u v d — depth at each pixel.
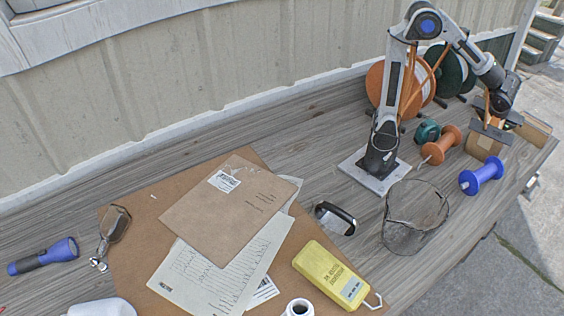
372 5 0.923
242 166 0.830
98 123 0.668
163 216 0.707
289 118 0.941
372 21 0.966
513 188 0.759
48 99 0.556
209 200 0.744
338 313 0.543
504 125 0.721
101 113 0.658
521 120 0.655
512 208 1.743
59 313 0.508
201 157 0.841
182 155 0.801
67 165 0.665
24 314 0.501
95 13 0.504
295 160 0.857
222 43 0.741
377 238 0.670
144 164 0.747
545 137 0.853
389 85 0.633
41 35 0.462
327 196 0.763
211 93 0.798
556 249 1.482
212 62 0.737
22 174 0.600
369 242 0.664
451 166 0.831
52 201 0.634
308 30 0.855
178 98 0.763
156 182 0.800
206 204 0.734
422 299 1.369
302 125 0.972
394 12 0.988
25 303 0.518
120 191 0.748
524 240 1.554
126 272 0.596
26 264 0.553
